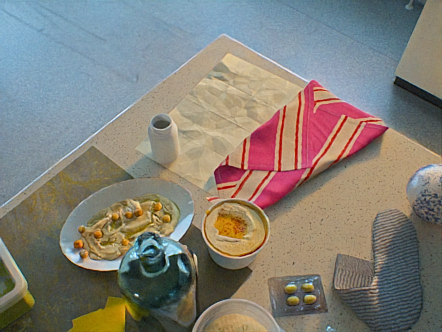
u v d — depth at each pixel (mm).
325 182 776
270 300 662
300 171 769
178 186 738
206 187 767
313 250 707
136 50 2253
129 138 822
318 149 811
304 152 803
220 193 759
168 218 710
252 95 883
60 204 743
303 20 2394
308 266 692
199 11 2424
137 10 2422
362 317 639
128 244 688
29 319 641
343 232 724
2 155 1895
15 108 2036
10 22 2356
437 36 1772
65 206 741
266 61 935
